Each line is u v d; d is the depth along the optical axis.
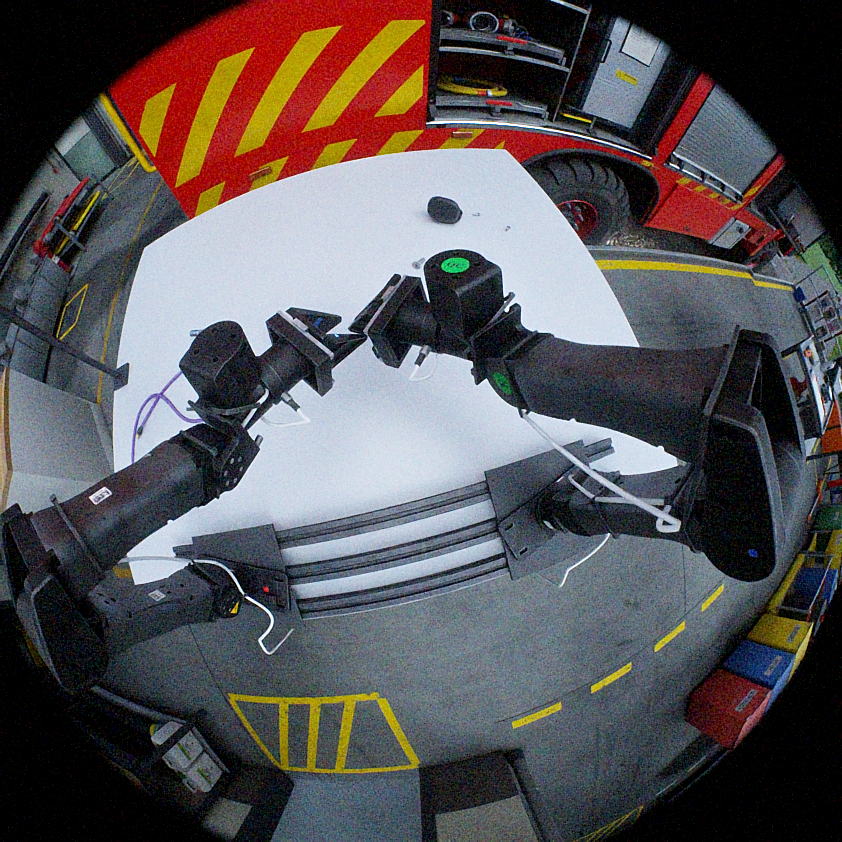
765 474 0.064
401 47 0.404
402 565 0.478
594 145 0.855
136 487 0.167
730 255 2.102
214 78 0.308
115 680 0.925
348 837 0.677
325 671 1.140
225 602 0.308
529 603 1.229
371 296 0.574
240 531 0.447
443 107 0.800
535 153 0.948
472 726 1.066
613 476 0.287
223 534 0.445
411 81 0.557
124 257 1.684
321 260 0.594
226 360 0.229
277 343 0.329
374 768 0.971
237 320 0.564
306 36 0.286
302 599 0.455
